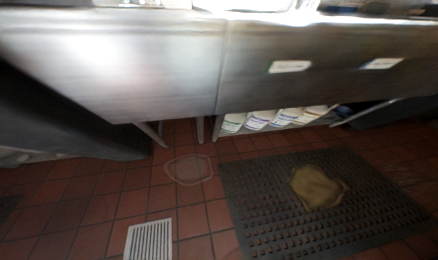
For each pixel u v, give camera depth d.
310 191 0.632
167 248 0.471
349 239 0.506
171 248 0.469
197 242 0.486
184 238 0.493
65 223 0.511
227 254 0.466
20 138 0.268
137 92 0.261
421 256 0.482
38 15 0.130
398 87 0.439
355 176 0.698
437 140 0.928
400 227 0.541
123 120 0.356
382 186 0.664
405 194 0.640
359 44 0.235
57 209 0.543
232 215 0.550
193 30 0.167
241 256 0.464
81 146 0.371
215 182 0.650
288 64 0.253
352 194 0.630
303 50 0.228
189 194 0.605
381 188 0.661
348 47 0.238
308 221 0.543
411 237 0.522
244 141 0.851
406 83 0.420
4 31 0.140
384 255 0.480
